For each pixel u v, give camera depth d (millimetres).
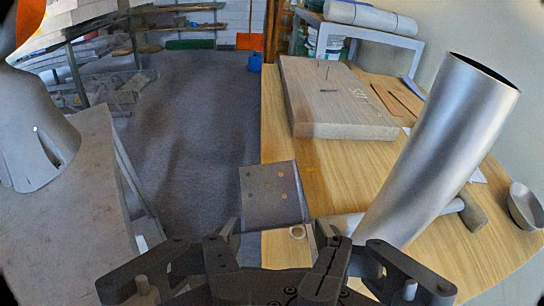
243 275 67
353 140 447
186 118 1849
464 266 232
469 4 562
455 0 629
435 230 284
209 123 1812
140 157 1432
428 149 88
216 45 3801
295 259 249
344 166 383
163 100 2080
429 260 246
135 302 62
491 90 58
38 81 293
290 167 203
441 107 79
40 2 202
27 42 888
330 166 381
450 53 74
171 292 88
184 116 1872
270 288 72
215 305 56
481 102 63
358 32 828
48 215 273
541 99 341
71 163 378
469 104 67
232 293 57
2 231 200
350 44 1780
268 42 2256
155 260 83
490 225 284
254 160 1508
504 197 337
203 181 1325
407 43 853
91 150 417
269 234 273
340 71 668
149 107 1963
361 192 339
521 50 386
